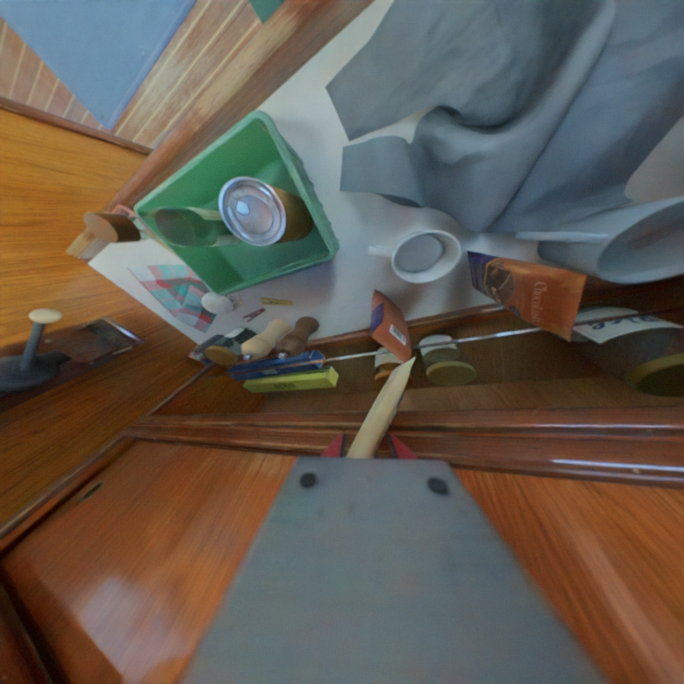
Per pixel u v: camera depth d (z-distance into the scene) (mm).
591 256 260
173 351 530
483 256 242
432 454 150
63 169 457
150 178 262
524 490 132
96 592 179
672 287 259
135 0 651
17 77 844
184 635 136
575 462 118
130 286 467
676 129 181
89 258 427
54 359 315
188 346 567
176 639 135
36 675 136
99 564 201
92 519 257
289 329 457
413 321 349
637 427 121
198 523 201
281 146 183
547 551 108
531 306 171
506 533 119
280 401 705
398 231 281
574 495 122
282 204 193
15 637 160
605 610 89
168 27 677
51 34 737
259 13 419
